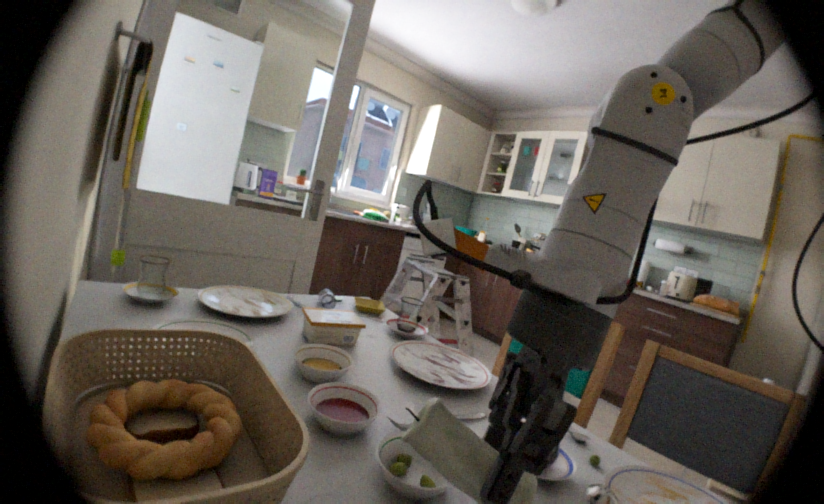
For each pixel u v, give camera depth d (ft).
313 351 2.084
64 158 1.469
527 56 9.541
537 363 0.918
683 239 9.431
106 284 2.349
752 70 0.922
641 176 0.883
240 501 0.828
